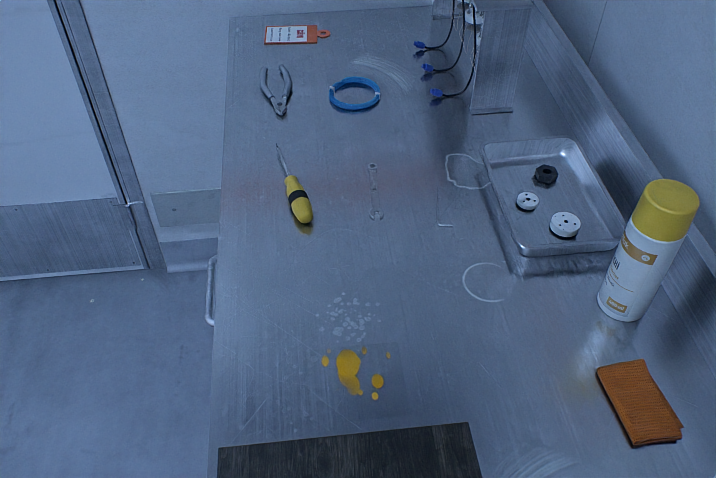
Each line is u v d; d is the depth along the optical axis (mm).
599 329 860
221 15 1541
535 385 802
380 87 1267
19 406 1790
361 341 850
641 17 1072
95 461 1677
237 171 1093
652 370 816
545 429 761
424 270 935
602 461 733
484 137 1153
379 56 1348
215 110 1730
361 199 1042
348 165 1102
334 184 1068
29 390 1824
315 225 1001
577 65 1132
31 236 1971
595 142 1079
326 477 721
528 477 721
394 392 797
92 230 1981
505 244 970
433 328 863
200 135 1783
